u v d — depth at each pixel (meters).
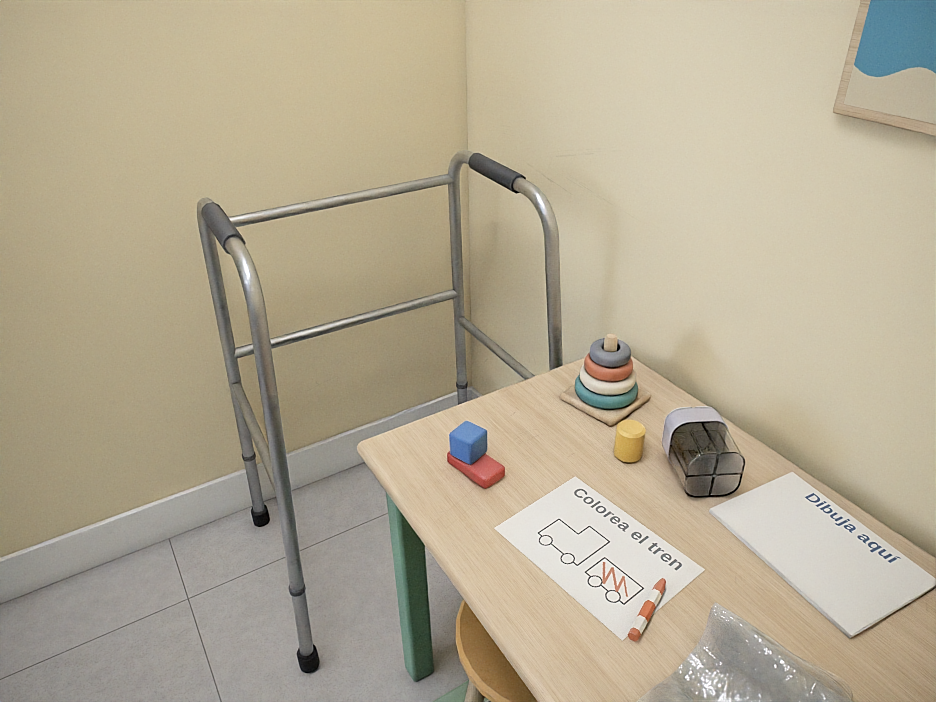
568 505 0.928
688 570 0.834
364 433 1.771
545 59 1.245
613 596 0.805
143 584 1.502
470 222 1.653
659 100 1.046
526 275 1.508
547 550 0.864
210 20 1.190
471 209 1.630
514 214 1.479
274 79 1.287
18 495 1.393
